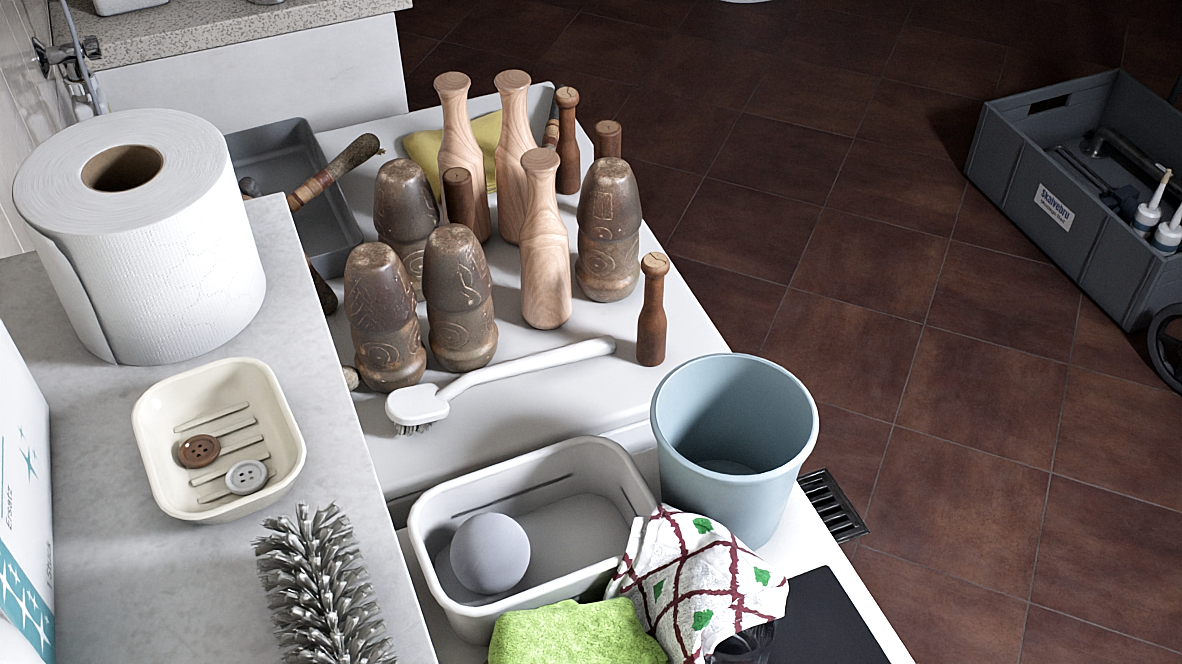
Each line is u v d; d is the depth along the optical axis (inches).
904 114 115.66
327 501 22.08
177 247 22.75
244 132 54.50
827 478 83.07
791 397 38.61
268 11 63.49
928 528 79.92
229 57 64.30
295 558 19.10
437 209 46.06
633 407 44.32
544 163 41.69
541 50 124.49
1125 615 75.00
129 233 21.98
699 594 34.38
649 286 42.82
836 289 97.30
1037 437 85.70
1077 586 76.56
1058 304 95.91
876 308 95.63
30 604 19.09
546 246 43.85
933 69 121.55
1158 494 81.93
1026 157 98.68
